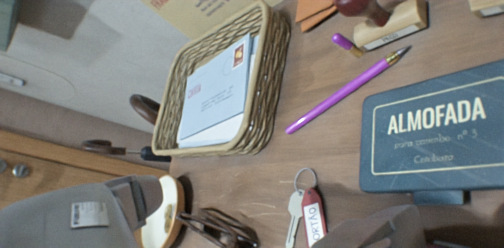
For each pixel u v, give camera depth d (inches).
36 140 53.07
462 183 8.33
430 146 9.22
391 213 4.37
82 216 3.08
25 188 52.13
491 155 7.98
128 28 27.67
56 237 2.78
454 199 8.53
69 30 29.76
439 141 9.07
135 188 7.00
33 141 52.82
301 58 15.76
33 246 2.67
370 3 10.43
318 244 3.81
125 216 3.85
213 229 17.54
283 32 16.74
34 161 53.21
